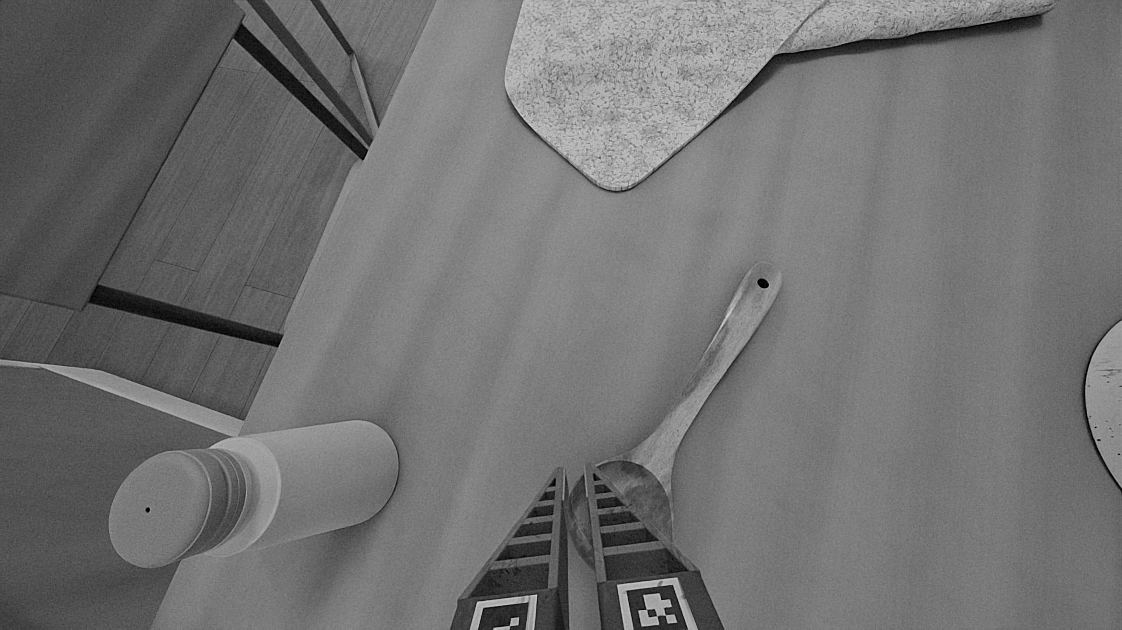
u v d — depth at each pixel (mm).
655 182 260
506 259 258
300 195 1205
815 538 199
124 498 129
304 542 226
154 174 396
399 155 288
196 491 129
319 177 1214
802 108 262
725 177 256
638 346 234
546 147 276
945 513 196
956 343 216
